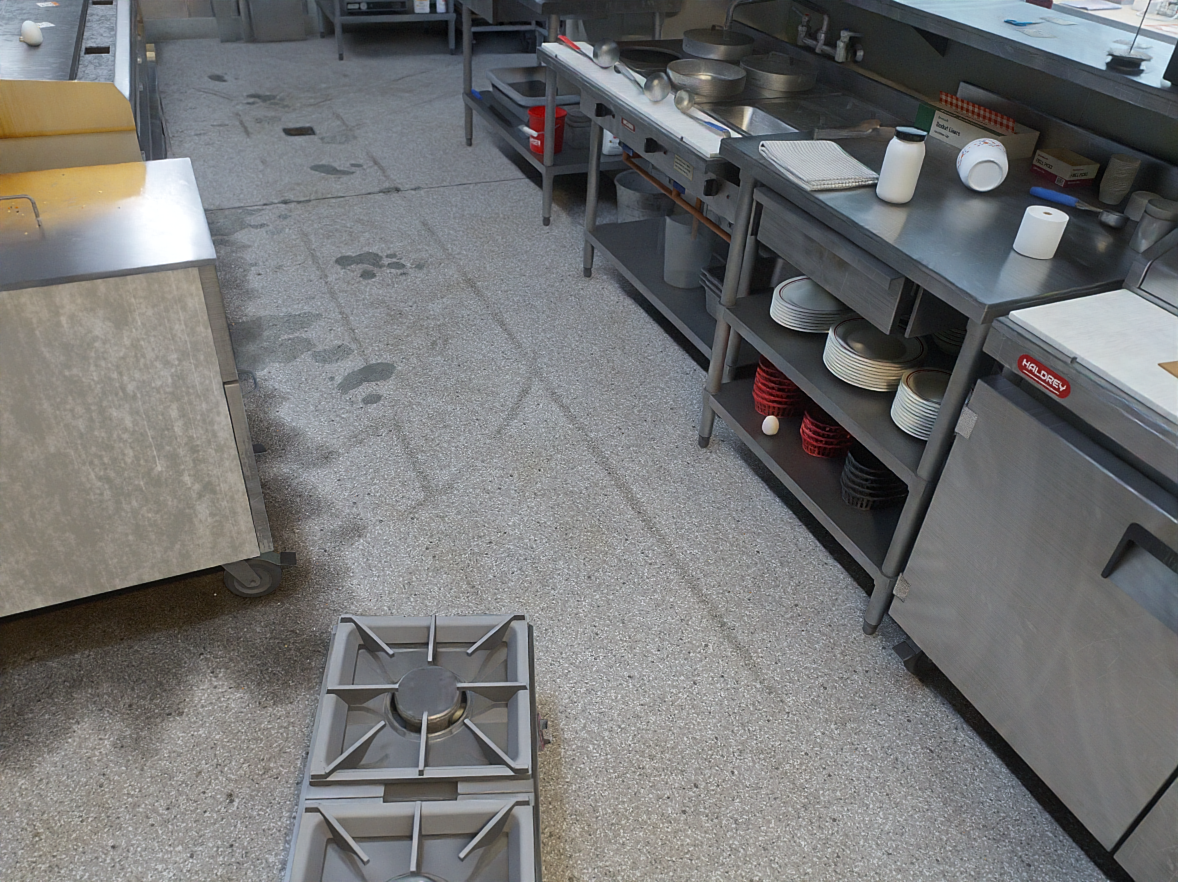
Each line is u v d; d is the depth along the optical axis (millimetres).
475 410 2768
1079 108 2119
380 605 2107
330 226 3780
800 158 2028
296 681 1918
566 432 2707
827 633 2126
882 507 2195
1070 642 1528
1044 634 1577
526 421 2739
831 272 1897
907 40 2559
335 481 2455
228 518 1890
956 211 1870
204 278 1576
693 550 2327
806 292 2353
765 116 2512
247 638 2002
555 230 3893
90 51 2373
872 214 1825
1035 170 2098
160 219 1668
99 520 1764
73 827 1626
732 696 1962
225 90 5200
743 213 2235
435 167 4409
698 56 2986
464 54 4407
